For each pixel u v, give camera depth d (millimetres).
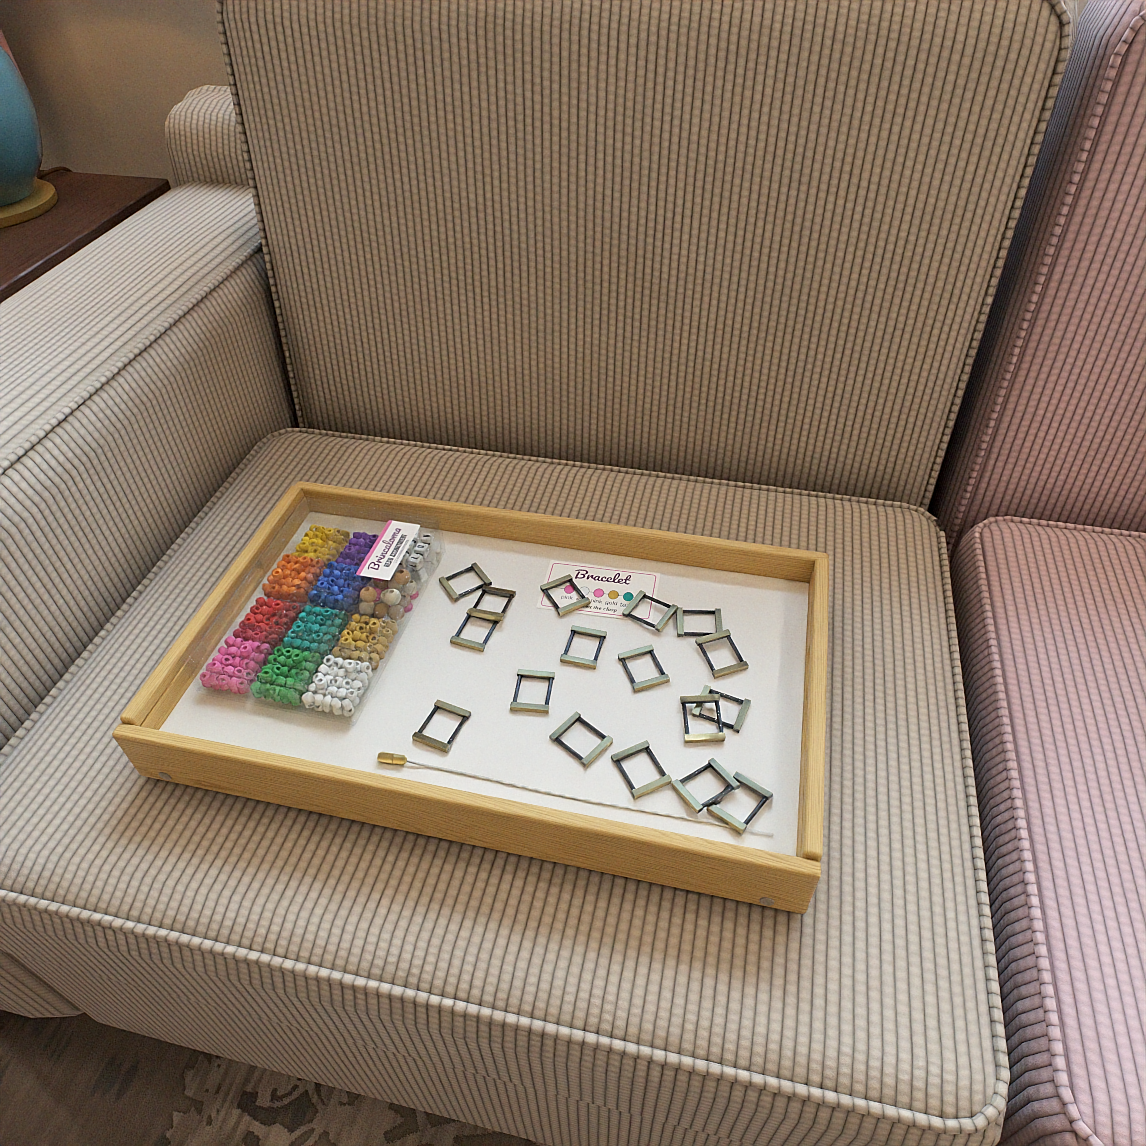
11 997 805
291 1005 586
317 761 616
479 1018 530
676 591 732
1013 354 809
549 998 532
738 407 892
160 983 626
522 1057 546
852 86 702
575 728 633
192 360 855
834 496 883
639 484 892
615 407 927
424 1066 688
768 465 923
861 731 665
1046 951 551
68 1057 910
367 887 581
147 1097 882
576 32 723
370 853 598
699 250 805
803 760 593
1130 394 795
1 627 674
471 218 838
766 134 736
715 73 718
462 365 936
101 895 587
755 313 829
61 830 618
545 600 727
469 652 688
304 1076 822
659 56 720
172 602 778
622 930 556
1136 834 599
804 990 528
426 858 594
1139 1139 474
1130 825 604
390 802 578
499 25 734
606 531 750
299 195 864
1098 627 736
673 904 568
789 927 556
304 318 946
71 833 616
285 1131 858
